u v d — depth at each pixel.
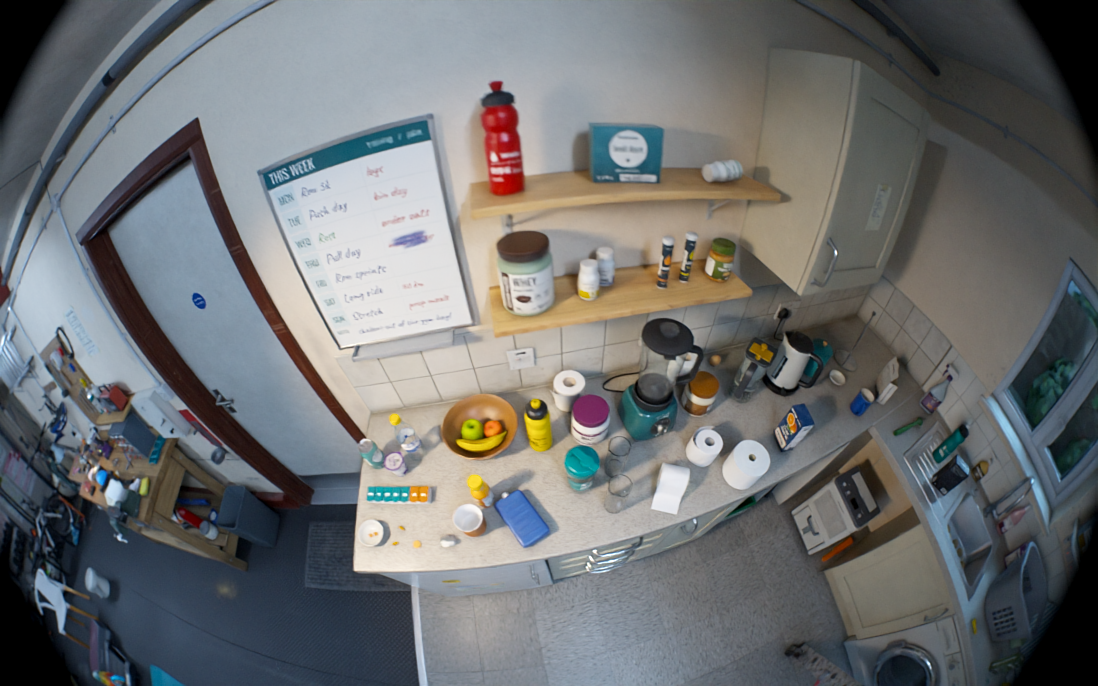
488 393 1.224
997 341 0.490
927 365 0.934
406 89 0.552
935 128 0.569
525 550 0.810
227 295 0.838
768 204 0.785
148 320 0.732
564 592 1.384
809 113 0.523
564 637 1.203
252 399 1.174
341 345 0.951
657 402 0.954
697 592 1.288
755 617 1.105
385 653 1.093
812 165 0.581
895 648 0.429
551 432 1.097
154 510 0.766
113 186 0.348
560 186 0.655
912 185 0.527
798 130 0.580
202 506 1.354
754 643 0.997
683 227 0.908
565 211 0.824
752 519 1.526
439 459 1.037
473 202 0.617
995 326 0.499
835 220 0.589
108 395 0.652
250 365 1.052
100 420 0.671
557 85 0.607
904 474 0.722
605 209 0.837
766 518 1.510
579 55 0.564
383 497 0.903
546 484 0.960
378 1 0.396
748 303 1.164
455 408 1.097
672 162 0.768
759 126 0.706
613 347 1.180
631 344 1.187
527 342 1.090
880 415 0.939
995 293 0.483
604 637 1.185
